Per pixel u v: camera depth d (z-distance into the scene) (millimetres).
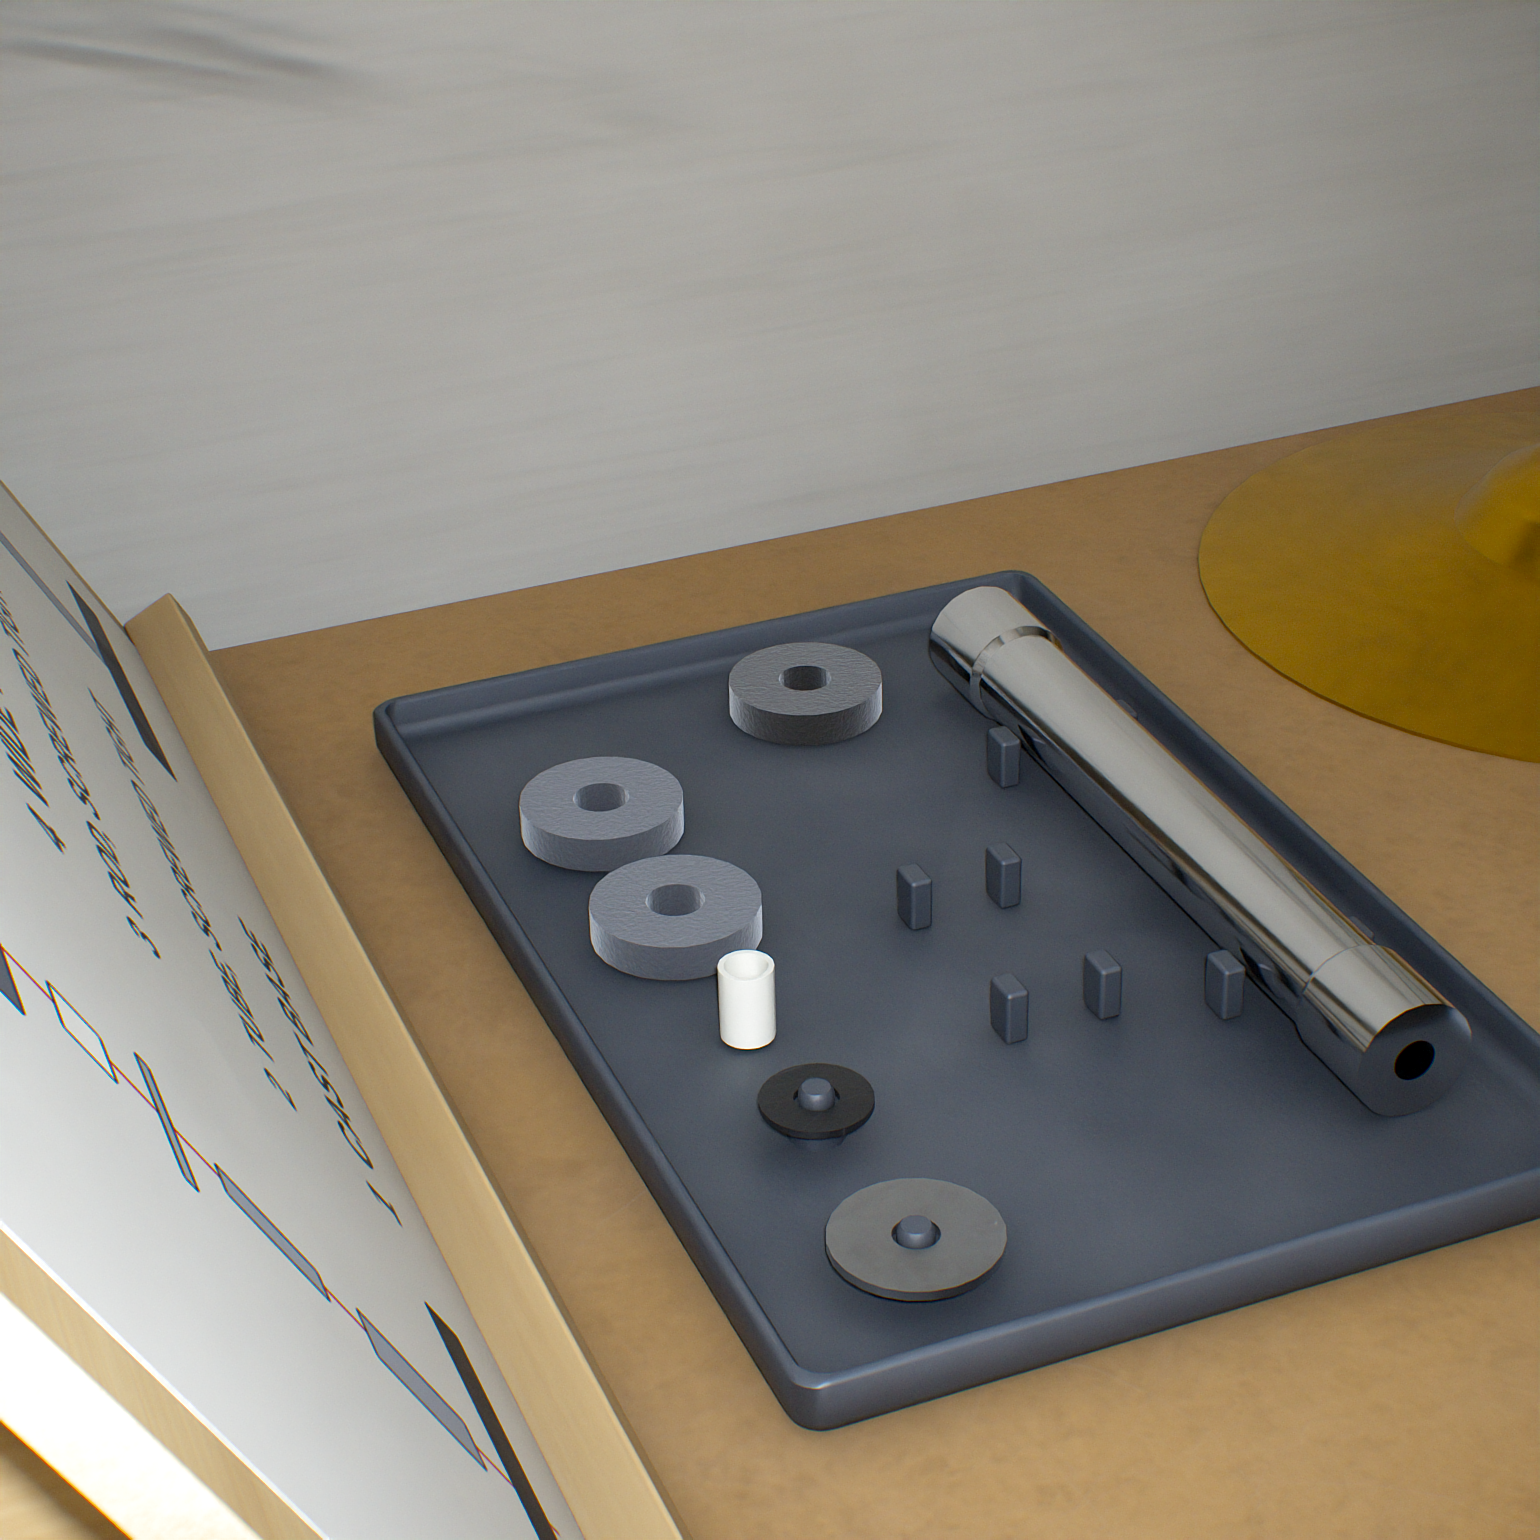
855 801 695
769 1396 529
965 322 972
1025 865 670
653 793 682
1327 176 999
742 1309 533
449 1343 488
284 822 661
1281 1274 544
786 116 916
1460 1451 514
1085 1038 613
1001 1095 598
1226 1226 561
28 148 835
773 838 682
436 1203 552
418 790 690
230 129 854
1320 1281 549
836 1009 624
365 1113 573
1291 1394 527
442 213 889
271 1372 361
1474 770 706
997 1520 502
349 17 852
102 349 869
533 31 874
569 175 899
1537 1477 508
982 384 985
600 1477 489
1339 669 743
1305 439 866
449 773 710
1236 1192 570
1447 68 997
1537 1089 594
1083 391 1001
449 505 933
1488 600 755
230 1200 406
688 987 632
